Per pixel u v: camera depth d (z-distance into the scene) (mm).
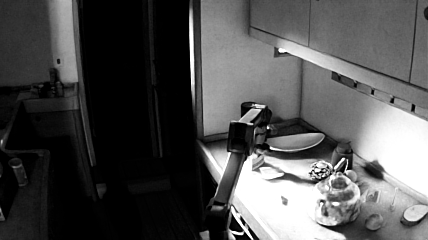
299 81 2031
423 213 1119
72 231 1518
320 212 1102
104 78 5016
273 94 1965
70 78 2526
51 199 1184
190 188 2114
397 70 961
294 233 1114
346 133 1689
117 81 4917
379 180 1428
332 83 1777
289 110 2033
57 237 1090
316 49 1317
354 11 1115
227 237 1035
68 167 2286
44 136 2178
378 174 1459
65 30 2460
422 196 1216
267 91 1944
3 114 1963
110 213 2318
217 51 1775
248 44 1846
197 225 2279
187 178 2154
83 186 2356
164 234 2172
